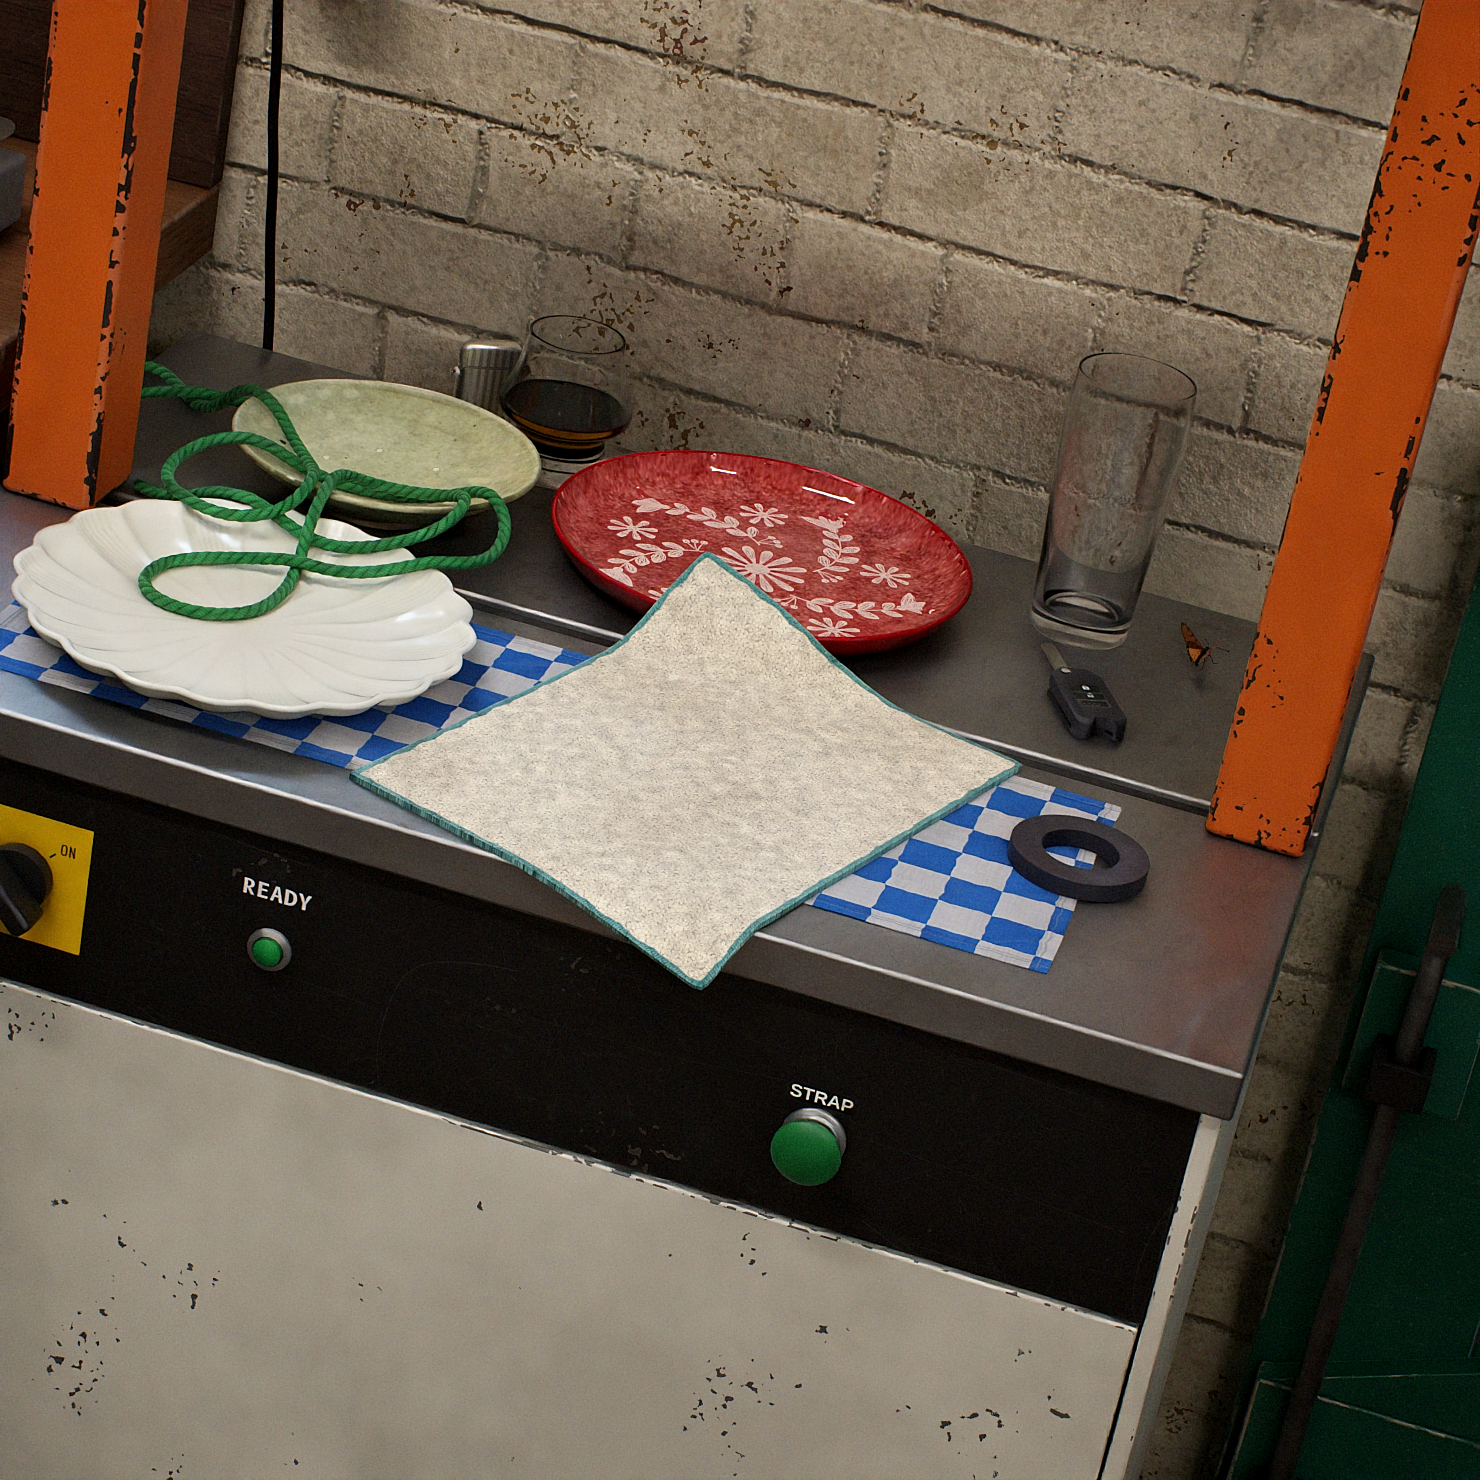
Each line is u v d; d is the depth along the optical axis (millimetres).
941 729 2398
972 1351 2224
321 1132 2279
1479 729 2617
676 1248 2248
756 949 2152
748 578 2530
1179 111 2582
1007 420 2697
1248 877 2307
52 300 2401
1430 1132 2744
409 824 2185
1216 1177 2501
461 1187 2269
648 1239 2250
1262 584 2697
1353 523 2244
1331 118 2558
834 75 2633
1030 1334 2210
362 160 2744
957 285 2669
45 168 2367
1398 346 2197
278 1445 2377
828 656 2421
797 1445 2280
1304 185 2580
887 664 2473
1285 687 2294
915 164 2643
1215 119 2578
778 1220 2224
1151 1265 2172
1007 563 2643
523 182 2720
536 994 2205
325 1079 2267
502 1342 2305
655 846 2201
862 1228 2211
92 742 2209
